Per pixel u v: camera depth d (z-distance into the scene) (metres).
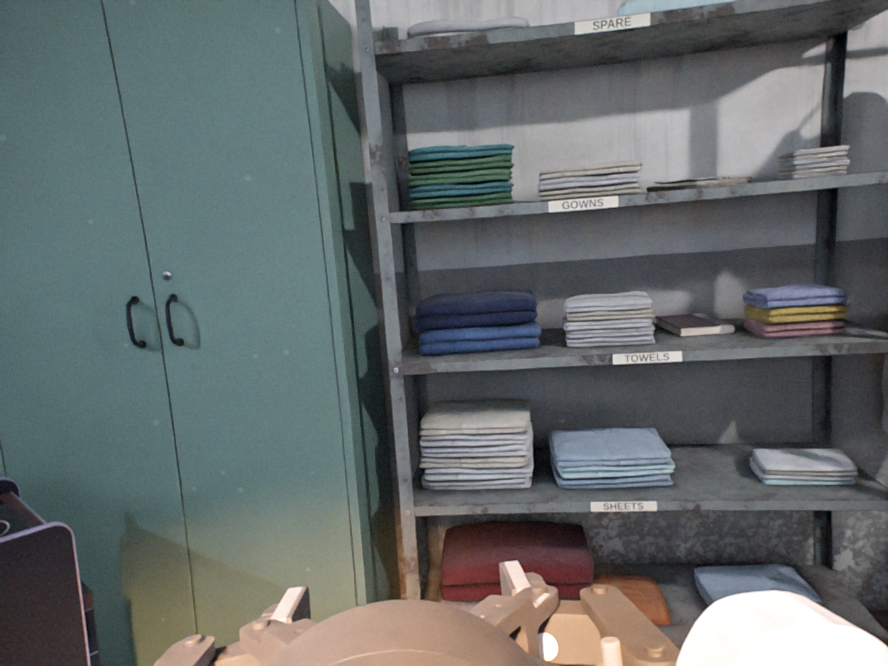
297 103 1.703
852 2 1.659
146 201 1.773
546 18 2.062
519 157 2.133
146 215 1.779
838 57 2.023
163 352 1.846
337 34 1.948
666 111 2.080
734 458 2.108
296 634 0.203
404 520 1.914
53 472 1.919
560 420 2.266
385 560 2.186
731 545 2.294
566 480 1.946
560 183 1.831
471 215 1.759
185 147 1.743
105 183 1.773
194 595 1.952
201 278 1.797
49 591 1.451
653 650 0.180
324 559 1.907
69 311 1.838
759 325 1.865
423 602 0.154
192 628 1.969
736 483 1.933
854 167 2.072
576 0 2.048
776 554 2.287
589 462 1.923
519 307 1.893
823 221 2.098
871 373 2.168
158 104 1.730
